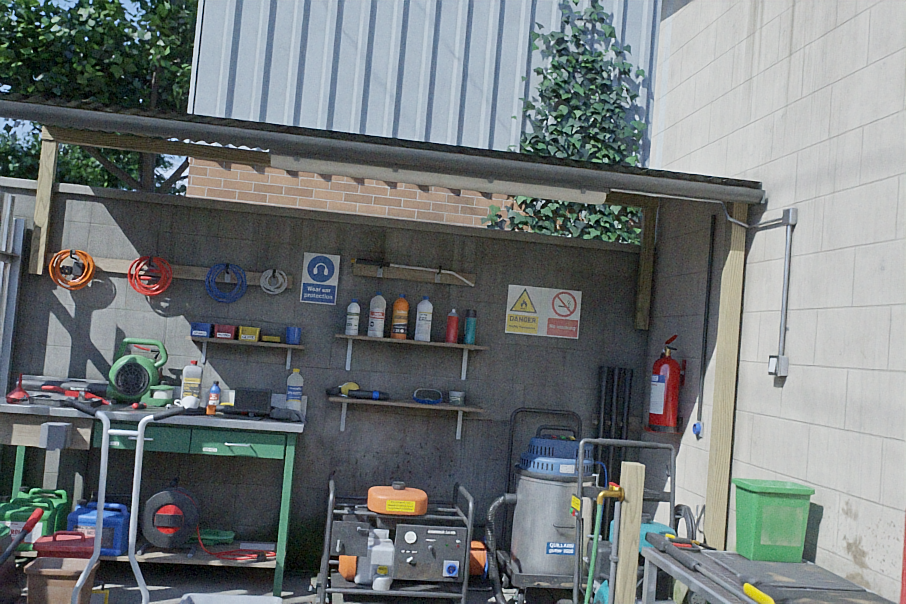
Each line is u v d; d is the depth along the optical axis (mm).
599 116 6810
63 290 4674
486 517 4583
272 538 4792
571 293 5092
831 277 3333
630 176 3769
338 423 4868
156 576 4460
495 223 6702
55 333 4660
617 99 6841
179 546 4435
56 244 4677
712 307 4337
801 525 3188
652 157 5365
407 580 4457
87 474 4660
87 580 3532
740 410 3952
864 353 3086
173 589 4268
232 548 4524
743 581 2795
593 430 5087
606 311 5124
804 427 3422
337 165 3714
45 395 4312
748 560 3127
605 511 5008
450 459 4955
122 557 4187
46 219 4626
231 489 4769
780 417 3606
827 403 3283
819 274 3416
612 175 3758
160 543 4280
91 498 4472
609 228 6786
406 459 4918
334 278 4889
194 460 4745
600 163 3851
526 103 6765
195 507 4311
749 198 3864
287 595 4329
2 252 4380
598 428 5024
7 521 4131
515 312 5038
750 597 2691
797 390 3497
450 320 4805
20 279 4606
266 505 4794
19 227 4581
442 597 4206
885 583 2863
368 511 4487
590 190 3873
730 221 4016
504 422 5009
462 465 4964
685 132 4885
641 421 5133
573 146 6799
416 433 4931
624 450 5034
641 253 5132
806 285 3502
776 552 3178
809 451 3372
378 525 4509
